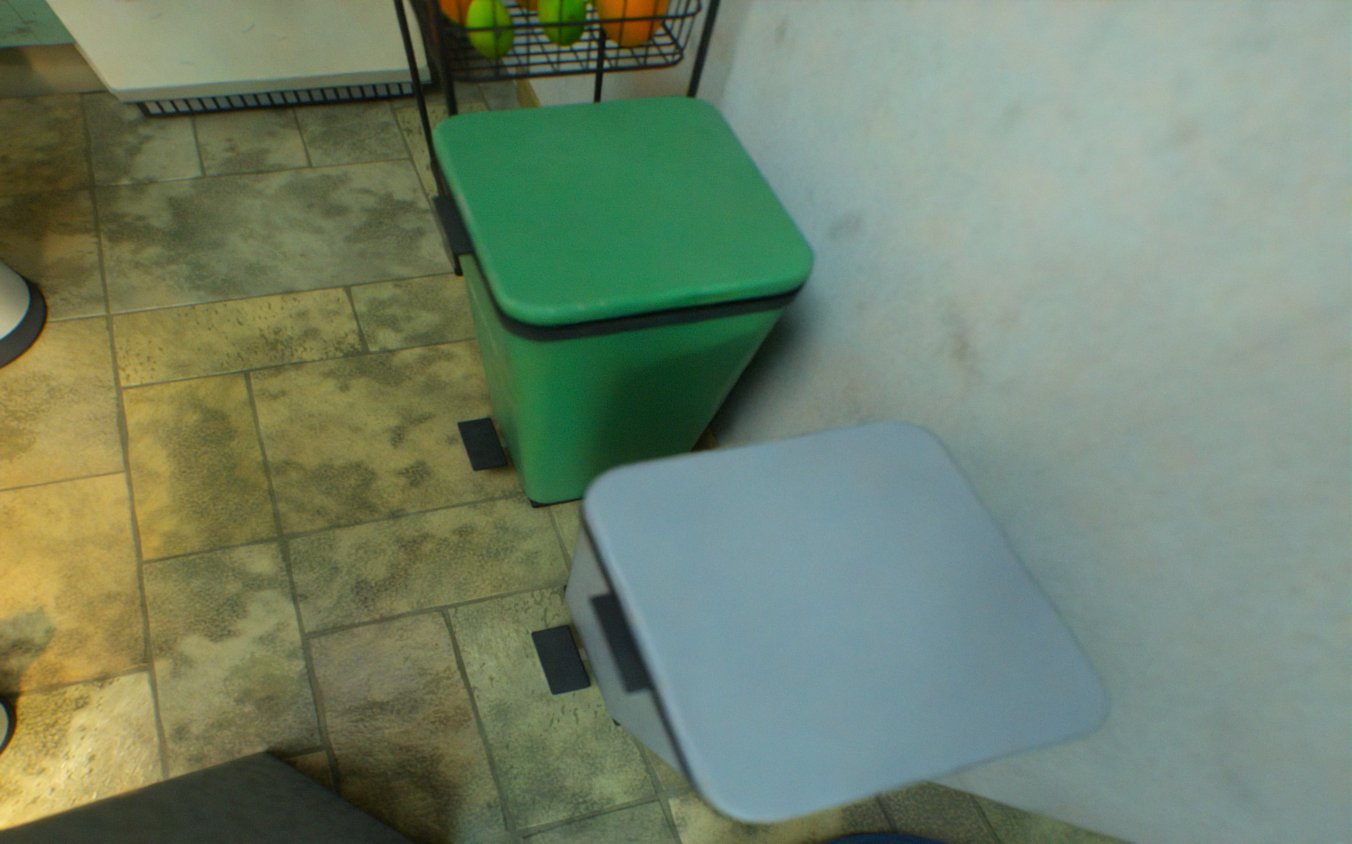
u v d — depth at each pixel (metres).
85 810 0.425
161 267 0.980
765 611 0.314
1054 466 0.364
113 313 0.941
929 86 0.358
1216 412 0.277
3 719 0.697
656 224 0.415
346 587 0.799
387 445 0.884
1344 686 0.266
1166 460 0.304
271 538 0.820
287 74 1.066
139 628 0.761
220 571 0.795
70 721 0.715
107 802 0.448
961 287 0.384
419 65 1.102
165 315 0.945
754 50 0.495
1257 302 0.251
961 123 0.347
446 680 0.762
